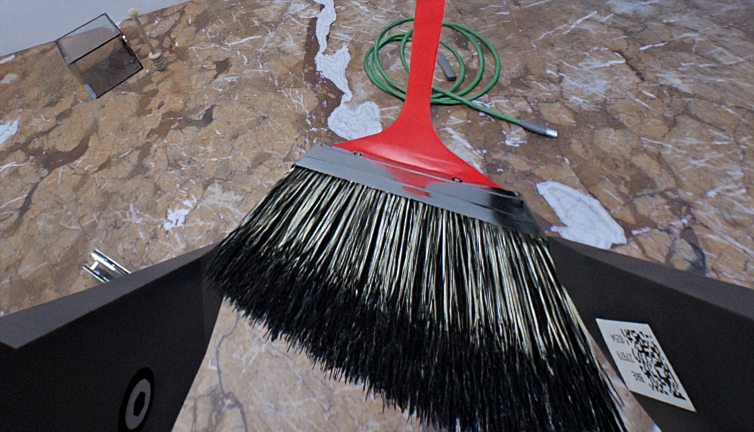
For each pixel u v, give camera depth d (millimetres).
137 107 481
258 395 246
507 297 71
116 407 54
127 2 642
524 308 68
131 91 507
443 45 461
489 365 57
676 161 308
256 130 415
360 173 113
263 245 82
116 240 347
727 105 336
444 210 97
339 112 413
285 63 492
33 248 357
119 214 367
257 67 496
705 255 258
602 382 56
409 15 520
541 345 62
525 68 411
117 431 54
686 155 310
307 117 416
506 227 90
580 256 65
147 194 379
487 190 106
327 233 87
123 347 57
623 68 387
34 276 336
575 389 56
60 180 413
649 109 347
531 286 73
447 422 53
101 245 346
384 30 497
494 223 91
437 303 69
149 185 387
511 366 58
